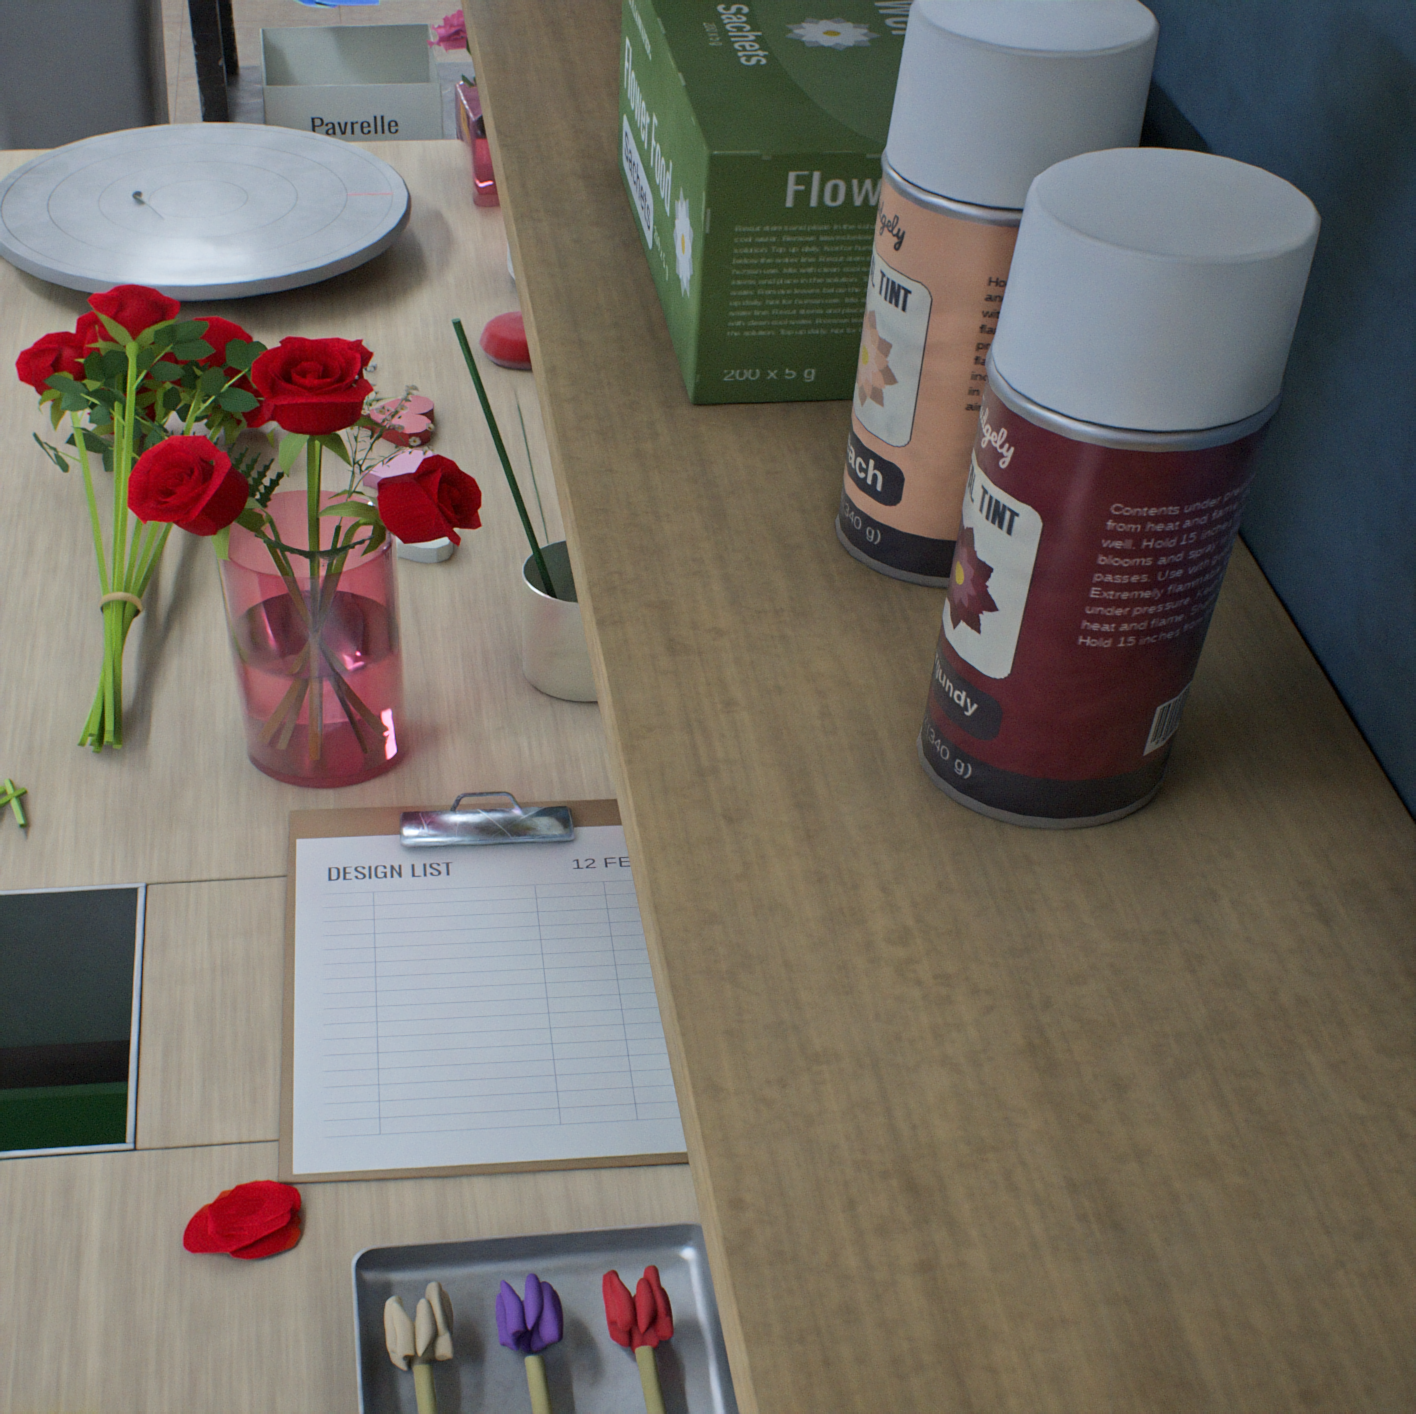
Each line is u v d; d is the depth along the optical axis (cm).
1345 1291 48.3
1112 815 60.0
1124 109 57.2
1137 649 55.0
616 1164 117.6
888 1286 47.9
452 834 136.0
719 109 71.6
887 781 61.2
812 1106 51.9
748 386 76.0
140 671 149.2
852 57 75.4
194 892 132.8
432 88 356.6
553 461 75.6
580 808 139.8
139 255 185.8
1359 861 59.4
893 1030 53.9
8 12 328.7
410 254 197.6
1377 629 62.6
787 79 73.7
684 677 64.5
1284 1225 49.7
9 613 153.7
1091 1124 51.8
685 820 59.6
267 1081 121.4
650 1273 108.8
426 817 137.1
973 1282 48.1
